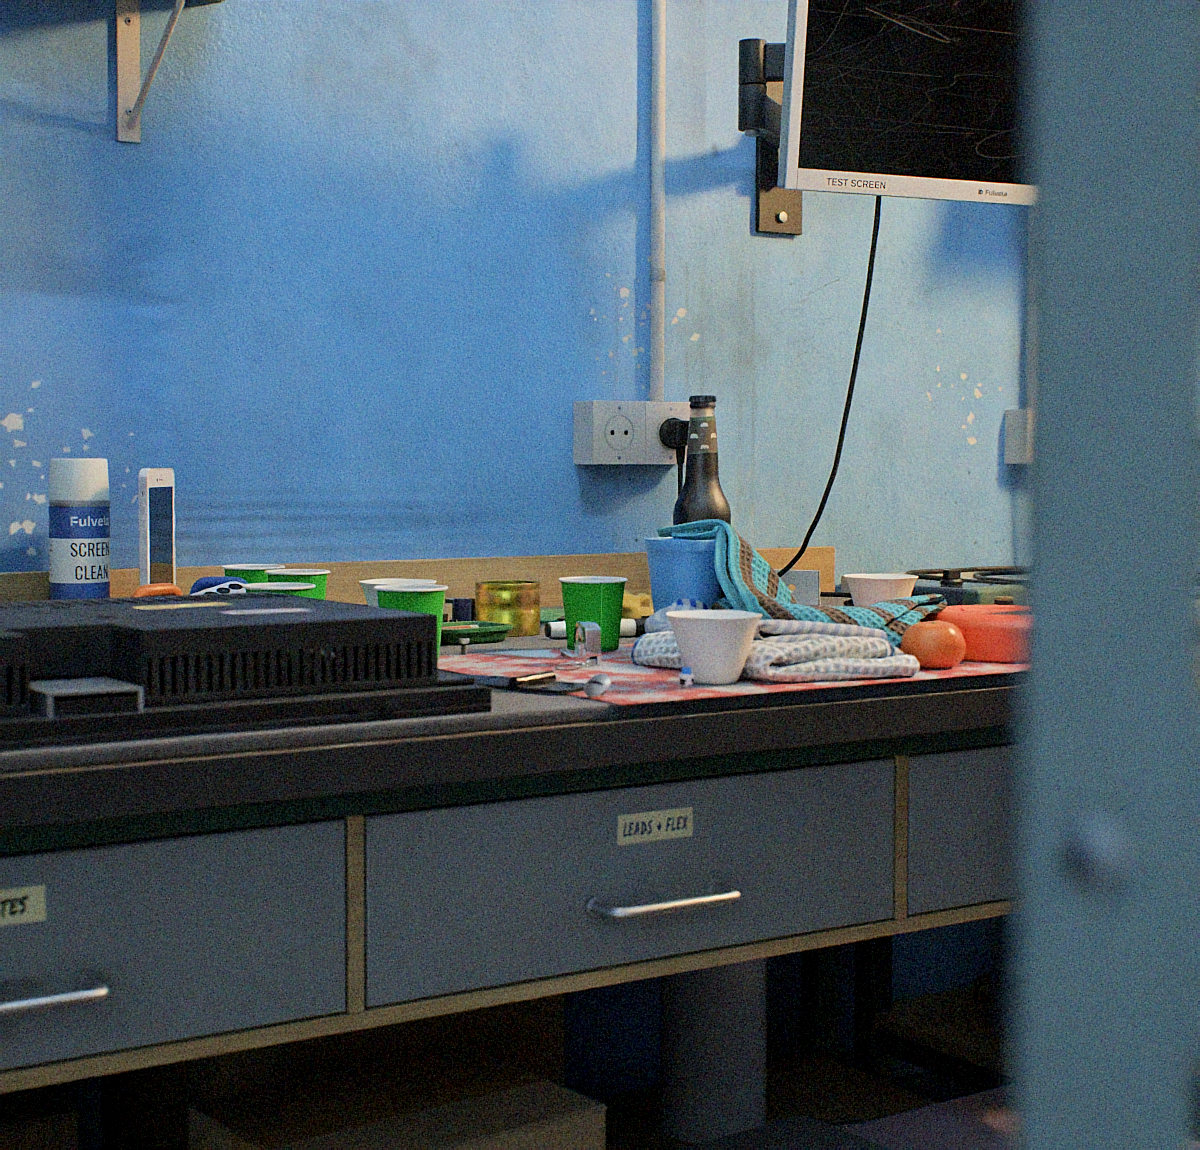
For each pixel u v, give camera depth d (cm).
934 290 260.1
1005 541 269.4
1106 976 24.8
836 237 250.4
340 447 213.4
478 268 221.9
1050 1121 25.7
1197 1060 23.6
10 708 117.6
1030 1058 25.9
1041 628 25.6
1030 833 25.8
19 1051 120.1
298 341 210.1
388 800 133.4
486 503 223.8
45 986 120.8
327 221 211.3
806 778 153.6
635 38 232.1
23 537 194.8
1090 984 25.0
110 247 198.3
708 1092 214.5
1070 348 25.0
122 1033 123.7
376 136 214.1
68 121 195.4
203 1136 150.1
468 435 222.1
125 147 198.7
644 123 233.4
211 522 205.6
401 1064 162.8
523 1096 154.6
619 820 143.9
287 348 209.5
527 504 226.9
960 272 262.5
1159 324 23.8
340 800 131.4
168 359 202.2
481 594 188.9
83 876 121.9
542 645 180.1
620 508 234.0
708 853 148.6
